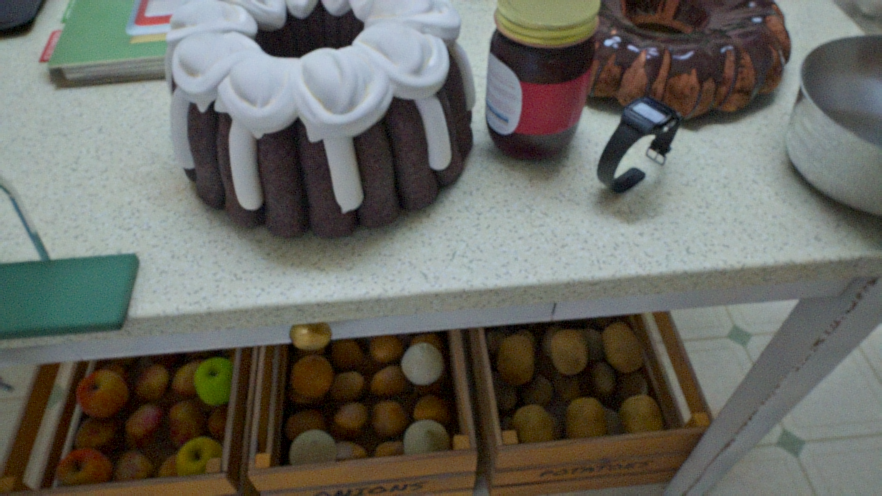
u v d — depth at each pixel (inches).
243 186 16.91
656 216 18.92
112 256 17.57
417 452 38.74
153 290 17.37
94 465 37.98
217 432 42.20
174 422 42.77
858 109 21.22
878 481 42.81
